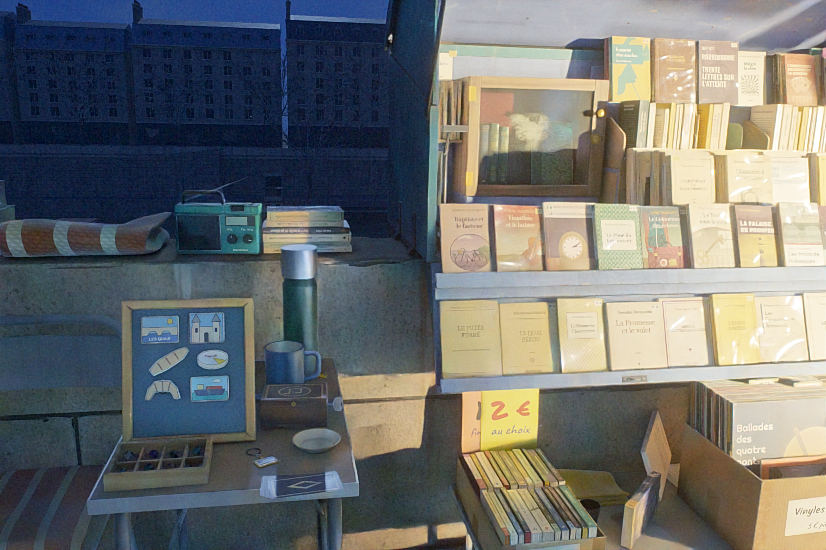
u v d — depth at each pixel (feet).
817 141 6.947
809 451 5.273
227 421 3.953
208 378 3.926
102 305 5.244
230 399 3.963
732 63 7.222
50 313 5.193
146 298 5.287
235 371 3.978
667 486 5.978
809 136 6.934
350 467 3.698
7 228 5.135
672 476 6.029
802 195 6.097
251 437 3.951
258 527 5.857
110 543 5.669
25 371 4.989
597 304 5.255
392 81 6.801
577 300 5.208
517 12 6.777
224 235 5.498
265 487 3.472
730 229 5.526
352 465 3.721
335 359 5.653
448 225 5.143
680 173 5.819
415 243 5.697
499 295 5.107
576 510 4.879
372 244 6.188
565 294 5.194
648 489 5.262
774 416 5.210
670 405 6.294
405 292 5.633
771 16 7.129
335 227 5.690
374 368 5.726
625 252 5.338
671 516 5.514
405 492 6.024
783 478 4.808
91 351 5.015
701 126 6.815
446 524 6.164
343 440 4.012
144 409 3.881
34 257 5.338
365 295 5.578
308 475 3.592
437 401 5.913
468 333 5.045
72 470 4.720
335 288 5.527
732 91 7.229
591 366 5.169
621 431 6.265
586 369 5.153
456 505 5.719
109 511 3.353
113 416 5.443
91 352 5.017
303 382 4.731
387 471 5.948
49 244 5.169
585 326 5.199
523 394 5.776
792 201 6.078
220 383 3.935
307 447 3.886
